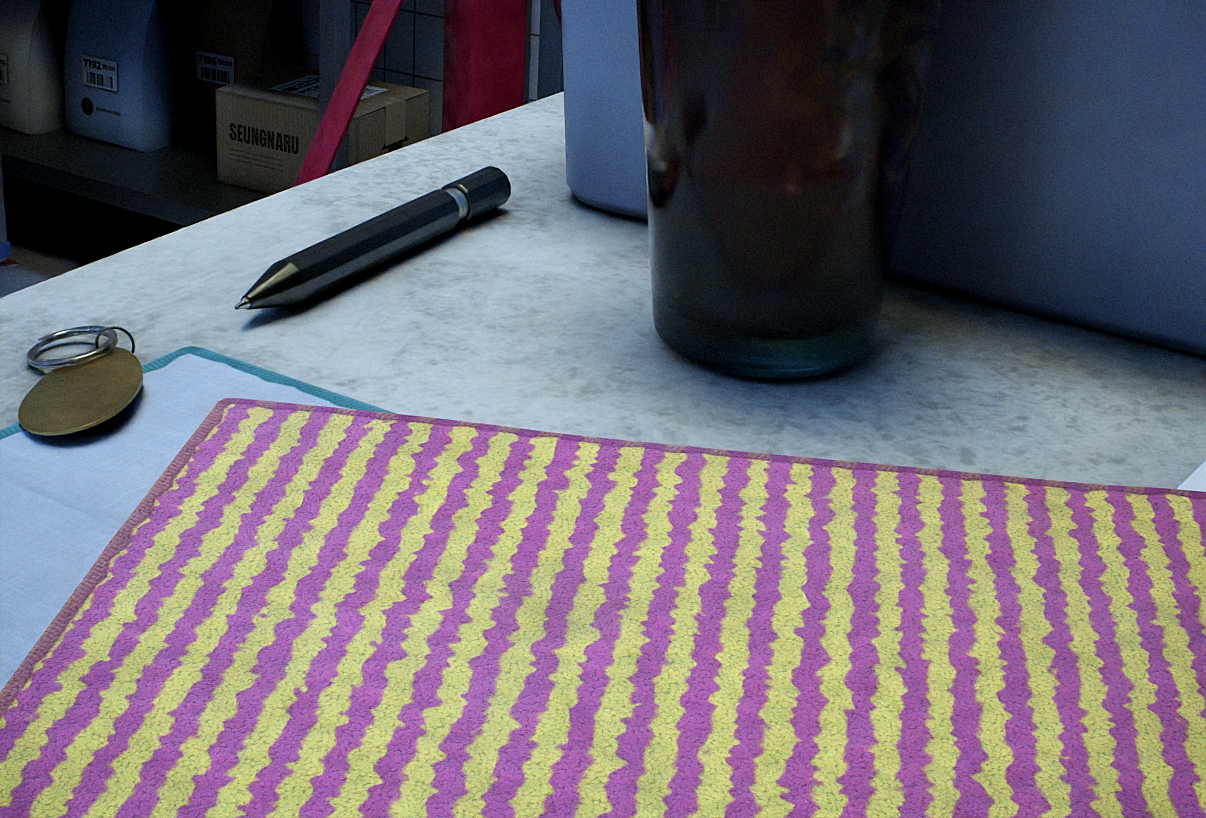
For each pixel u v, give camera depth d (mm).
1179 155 497
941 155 535
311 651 358
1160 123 496
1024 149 520
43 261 3038
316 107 2669
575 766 327
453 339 508
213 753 325
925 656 365
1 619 365
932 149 536
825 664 362
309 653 357
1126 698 354
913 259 553
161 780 317
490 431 450
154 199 2750
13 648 356
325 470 427
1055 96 509
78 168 2859
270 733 332
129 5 2878
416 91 2763
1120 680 359
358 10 2996
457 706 343
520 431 451
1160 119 495
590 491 424
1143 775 330
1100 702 352
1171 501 431
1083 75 502
